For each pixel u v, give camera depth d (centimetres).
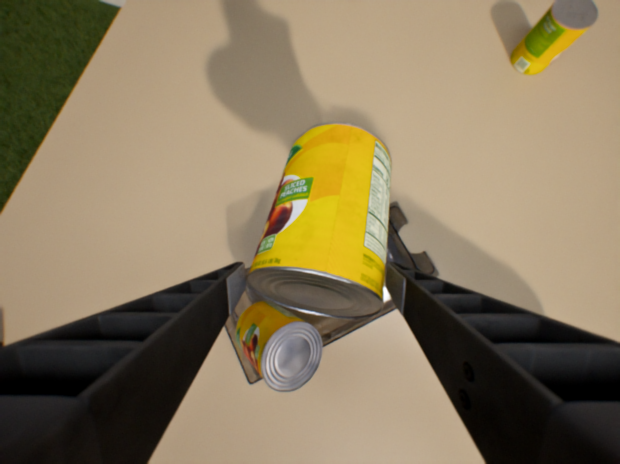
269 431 43.5
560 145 51.3
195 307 8.5
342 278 11.1
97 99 55.7
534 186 50.0
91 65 57.3
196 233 49.9
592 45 55.2
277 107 54.3
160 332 6.6
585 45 55.2
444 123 52.8
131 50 57.8
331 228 12.1
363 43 56.6
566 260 47.3
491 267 47.4
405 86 54.5
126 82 56.3
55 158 53.5
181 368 7.6
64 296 48.4
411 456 42.4
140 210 51.0
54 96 138.7
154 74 56.5
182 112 54.7
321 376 44.8
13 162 131.1
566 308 45.9
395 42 56.5
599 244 47.7
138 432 5.8
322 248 11.6
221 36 57.9
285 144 52.8
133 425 5.6
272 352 27.0
